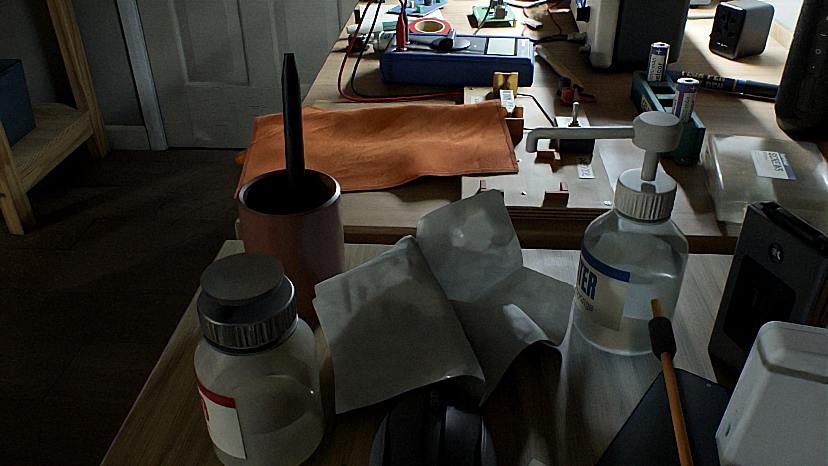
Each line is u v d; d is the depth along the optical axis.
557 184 0.578
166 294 1.799
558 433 0.367
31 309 1.748
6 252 1.971
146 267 1.902
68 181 2.337
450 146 0.624
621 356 0.417
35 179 2.100
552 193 0.551
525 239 0.541
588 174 0.591
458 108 0.667
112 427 1.417
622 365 0.410
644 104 0.709
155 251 1.970
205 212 2.154
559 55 0.905
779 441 0.310
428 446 0.324
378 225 0.547
